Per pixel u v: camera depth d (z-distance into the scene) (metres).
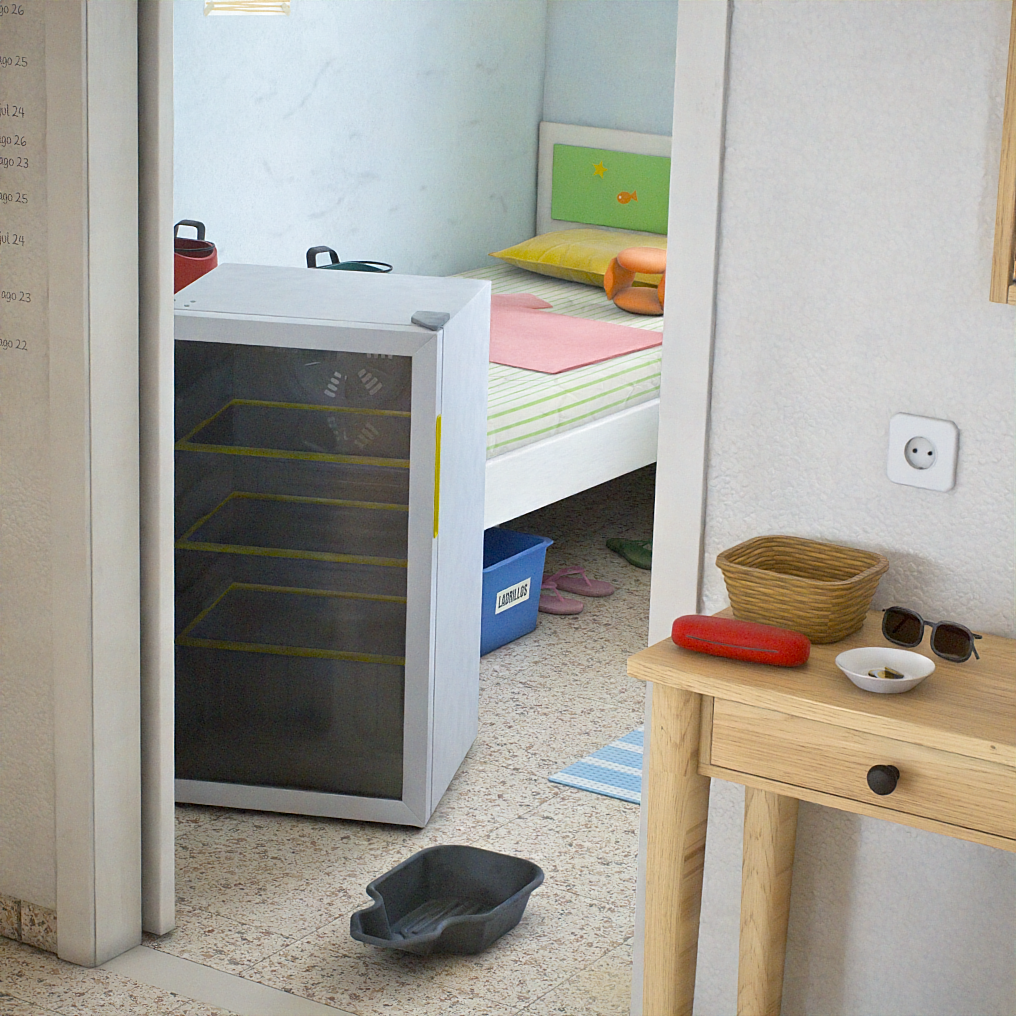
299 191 6.274
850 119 3.217
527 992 4.137
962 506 3.246
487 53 6.817
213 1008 4.052
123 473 4.022
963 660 3.141
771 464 3.370
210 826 4.707
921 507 3.275
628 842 4.699
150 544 4.104
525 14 6.930
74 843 4.125
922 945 3.401
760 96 3.273
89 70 3.810
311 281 4.833
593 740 5.160
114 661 4.080
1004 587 3.240
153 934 4.288
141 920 4.278
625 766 5.026
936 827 3.012
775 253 3.306
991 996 3.365
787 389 3.337
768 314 3.329
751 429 3.375
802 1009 3.514
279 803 4.734
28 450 4.020
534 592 5.720
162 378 4.032
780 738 3.091
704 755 3.152
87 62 3.805
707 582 3.455
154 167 3.947
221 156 6.017
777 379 3.341
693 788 3.164
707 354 3.372
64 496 3.986
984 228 3.157
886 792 2.999
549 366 5.819
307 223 6.320
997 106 3.118
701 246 3.345
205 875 4.510
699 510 3.425
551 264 6.664
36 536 4.048
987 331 3.182
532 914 4.405
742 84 3.282
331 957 4.230
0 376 4.019
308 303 4.656
